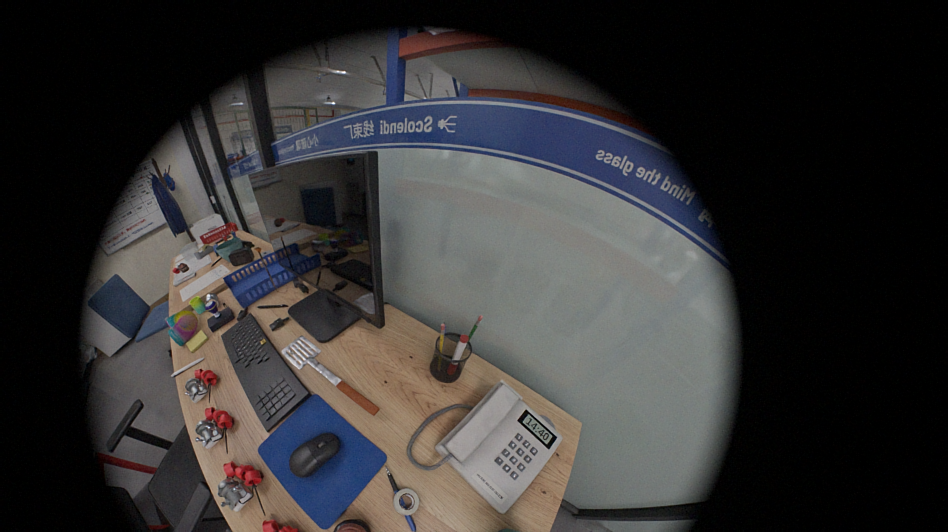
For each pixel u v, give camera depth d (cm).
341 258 34.1
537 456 31.8
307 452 31.5
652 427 30.2
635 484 41.2
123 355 118.4
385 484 32.7
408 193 38.5
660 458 30.2
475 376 48.4
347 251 31.6
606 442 43.2
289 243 44.3
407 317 60.2
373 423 39.9
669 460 28.9
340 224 28.0
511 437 34.4
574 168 18.1
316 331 53.1
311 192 26.6
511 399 34.8
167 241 146.1
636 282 21.5
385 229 50.1
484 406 34.4
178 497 38.5
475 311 48.7
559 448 37.0
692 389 20.1
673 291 17.4
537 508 29.5
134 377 105.7
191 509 26.3
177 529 22.4
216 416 33.4
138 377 106.6
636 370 28.5
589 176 17.5
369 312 40.4
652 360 25.0
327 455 32.3
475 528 28.0
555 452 36.5
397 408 42.3
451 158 28.0
